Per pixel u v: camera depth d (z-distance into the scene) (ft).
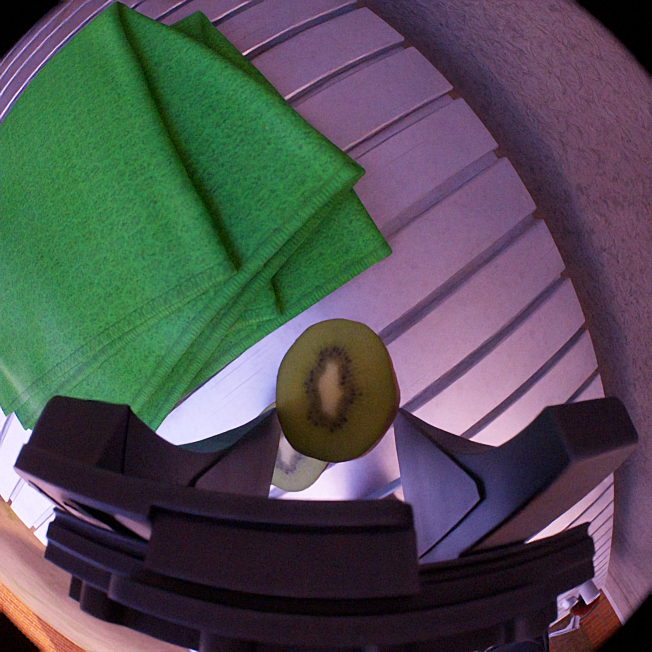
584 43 0.245
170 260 0.473
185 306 0.516
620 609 1.298
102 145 0.407
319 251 0.607
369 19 0.530
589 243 0.740
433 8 0.514
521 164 0.813
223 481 0.263
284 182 0.469
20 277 0.465
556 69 0.391
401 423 0.442
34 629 5.745
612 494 0.932
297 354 0.481
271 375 0.739
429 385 0.757
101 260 0.468
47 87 0.349
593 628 4.056
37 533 0.930
